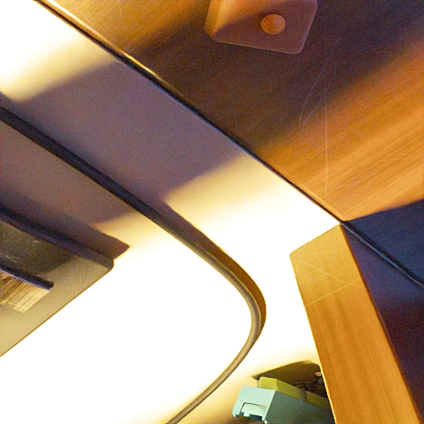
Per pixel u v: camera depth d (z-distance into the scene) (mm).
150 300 269
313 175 221
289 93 193
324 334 207
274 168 219
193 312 278
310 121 203
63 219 227
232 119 199
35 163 205
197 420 370
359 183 226
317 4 170
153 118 196
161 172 214
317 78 190
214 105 195
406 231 249
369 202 234
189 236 236
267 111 198
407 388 167
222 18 160
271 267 258
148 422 367
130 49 176
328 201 232
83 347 294
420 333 218
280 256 254
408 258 263
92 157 206
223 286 265
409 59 187
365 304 202
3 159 203
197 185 220
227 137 206
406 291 247
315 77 190
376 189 229
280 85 191
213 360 313
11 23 165
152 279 258
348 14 173
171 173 215
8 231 213
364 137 210
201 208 229
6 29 166
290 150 211
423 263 267
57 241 221
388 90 195
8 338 265
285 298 276
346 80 191
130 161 209
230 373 314
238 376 329
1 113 182
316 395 340
